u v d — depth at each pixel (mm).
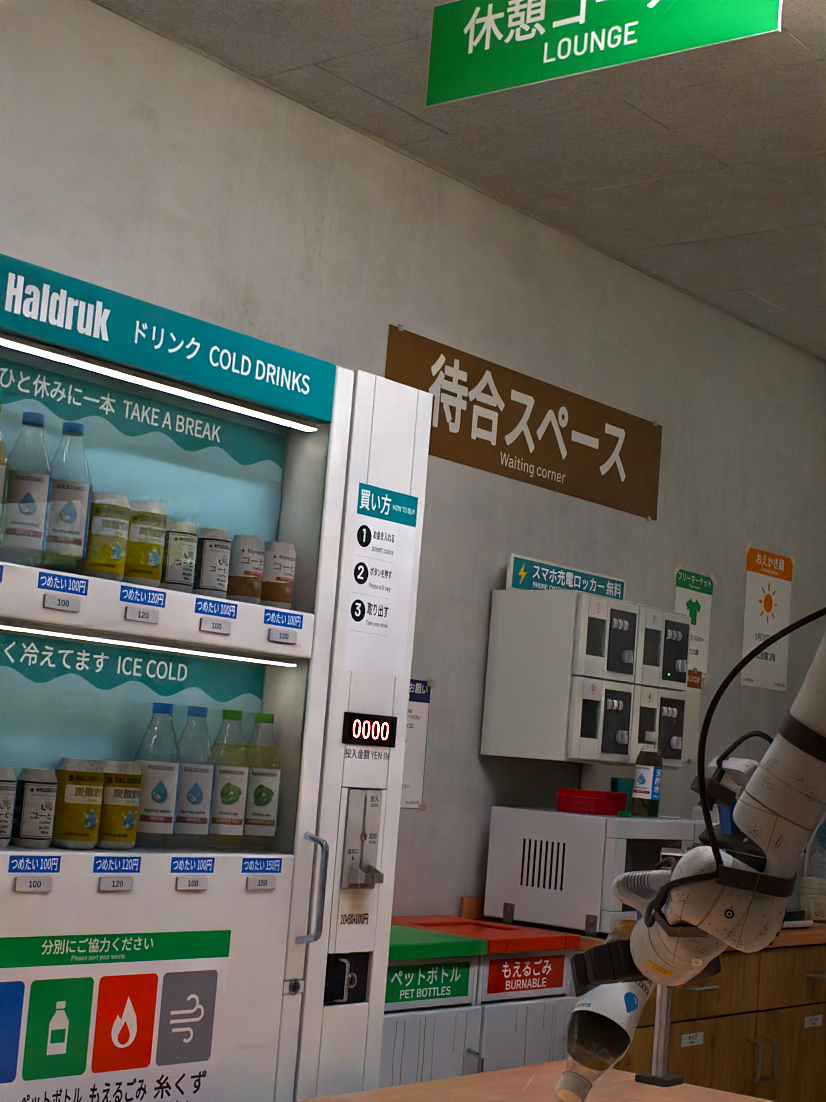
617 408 4743
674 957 1629
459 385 4200
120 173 3383
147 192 3436
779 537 5454
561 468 4529
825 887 4839
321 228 3829
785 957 4429
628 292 4794
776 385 5453
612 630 4204
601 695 4170
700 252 4656
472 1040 3566
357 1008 2782
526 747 4143
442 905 4126
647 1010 3917
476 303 4260
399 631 2875
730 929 1532
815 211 4245
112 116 3369
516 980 3719
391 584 2860
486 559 4277
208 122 3567
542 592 4177
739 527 5257
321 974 2718
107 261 3355
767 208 4252
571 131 3844
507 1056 3659
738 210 4285
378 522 2837
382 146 3993
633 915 3986
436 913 4108
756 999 4309
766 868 1559
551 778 4479
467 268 4234
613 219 4436
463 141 3961
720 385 5180
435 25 2780
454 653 4174
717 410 5164
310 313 3798
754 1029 4300
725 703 5178
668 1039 2938
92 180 3328
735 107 3629
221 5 3327
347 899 2766
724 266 4765
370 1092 2654
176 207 3496
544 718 4122
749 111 3645
